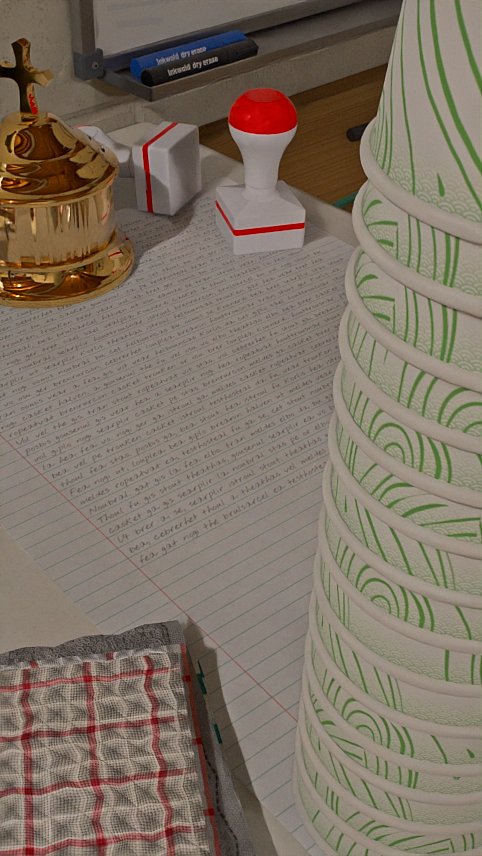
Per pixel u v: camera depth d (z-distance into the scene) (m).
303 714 0.351
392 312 0.235
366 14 1.136
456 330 0.224
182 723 0.370
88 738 0.364
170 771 0.355
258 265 0.661
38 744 0.362
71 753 0.359
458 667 0.280
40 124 0.596
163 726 0.369
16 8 0.897
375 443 0.256
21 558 0.460
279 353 0.585
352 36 1.080
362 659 0.298
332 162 1.026
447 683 0.282
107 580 0.449
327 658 0.310
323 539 0.298
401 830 0.328
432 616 0.272
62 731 0.366
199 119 1.096
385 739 0.306
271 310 0.620
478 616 0.268
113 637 0.410
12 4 0.893
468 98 0.200
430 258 0.220
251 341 0.594
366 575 0.280
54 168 0.591
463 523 0.251
